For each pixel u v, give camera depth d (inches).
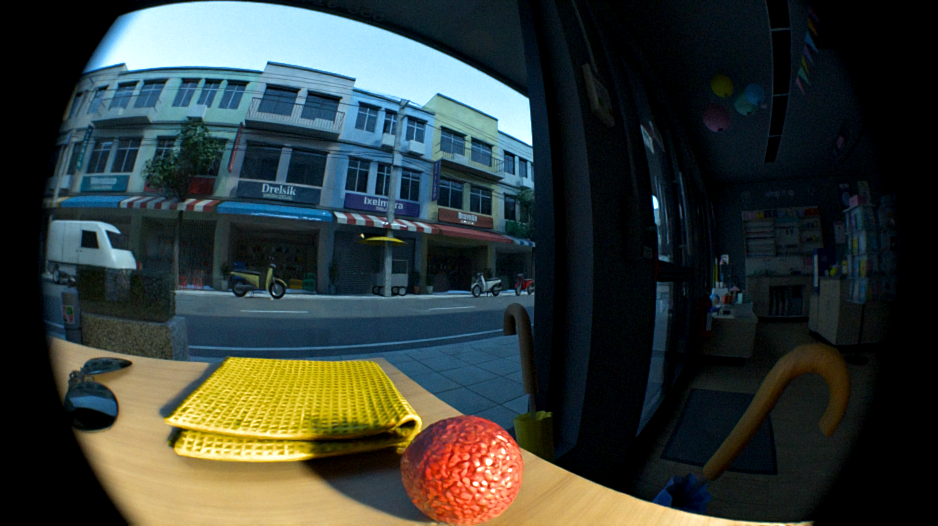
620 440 29.18
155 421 2.07
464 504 1.99
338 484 2.78
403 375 7.90
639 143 34.84
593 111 23.88
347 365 6.96
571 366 22.75
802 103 42.68
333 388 5.35
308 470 2.91
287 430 3.24
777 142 81.85
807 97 36.91
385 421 4.00
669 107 73.70
